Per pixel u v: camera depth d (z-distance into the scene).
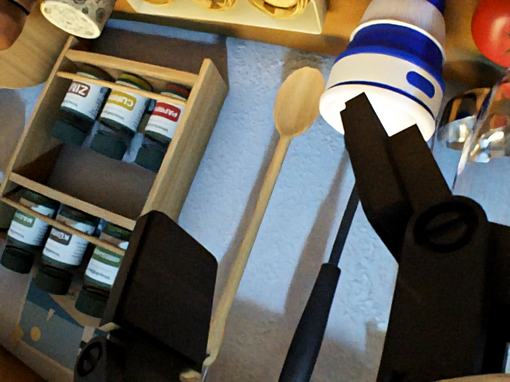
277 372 0.395
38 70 0.468
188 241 0.124
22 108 0.569
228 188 0.454
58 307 0.473
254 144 0.459
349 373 0.378
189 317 0.110
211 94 0.444
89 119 0.486
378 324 0.382
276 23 0.378
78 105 0.474
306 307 0.335
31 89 0.573
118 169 0.498
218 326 0.350
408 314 0.052
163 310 0.103
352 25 0.386
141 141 0.499
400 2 0.277
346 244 0.407
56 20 0.415
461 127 0.374
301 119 0.381
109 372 0.085
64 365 0.454
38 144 0.488
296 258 0.416
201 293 0.119
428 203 0.062
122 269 0.104
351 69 0.270
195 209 0.459
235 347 0.411
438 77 0.266
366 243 0.402
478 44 0.263
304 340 0.327
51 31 0.465
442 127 0.331
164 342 0.099
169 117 0.434
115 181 0.495
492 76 0.370
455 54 0.365
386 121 0.271
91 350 0.094
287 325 0.403
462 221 0.058
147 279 0.103
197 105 0.423
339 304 0.395
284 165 0.443
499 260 0.054
